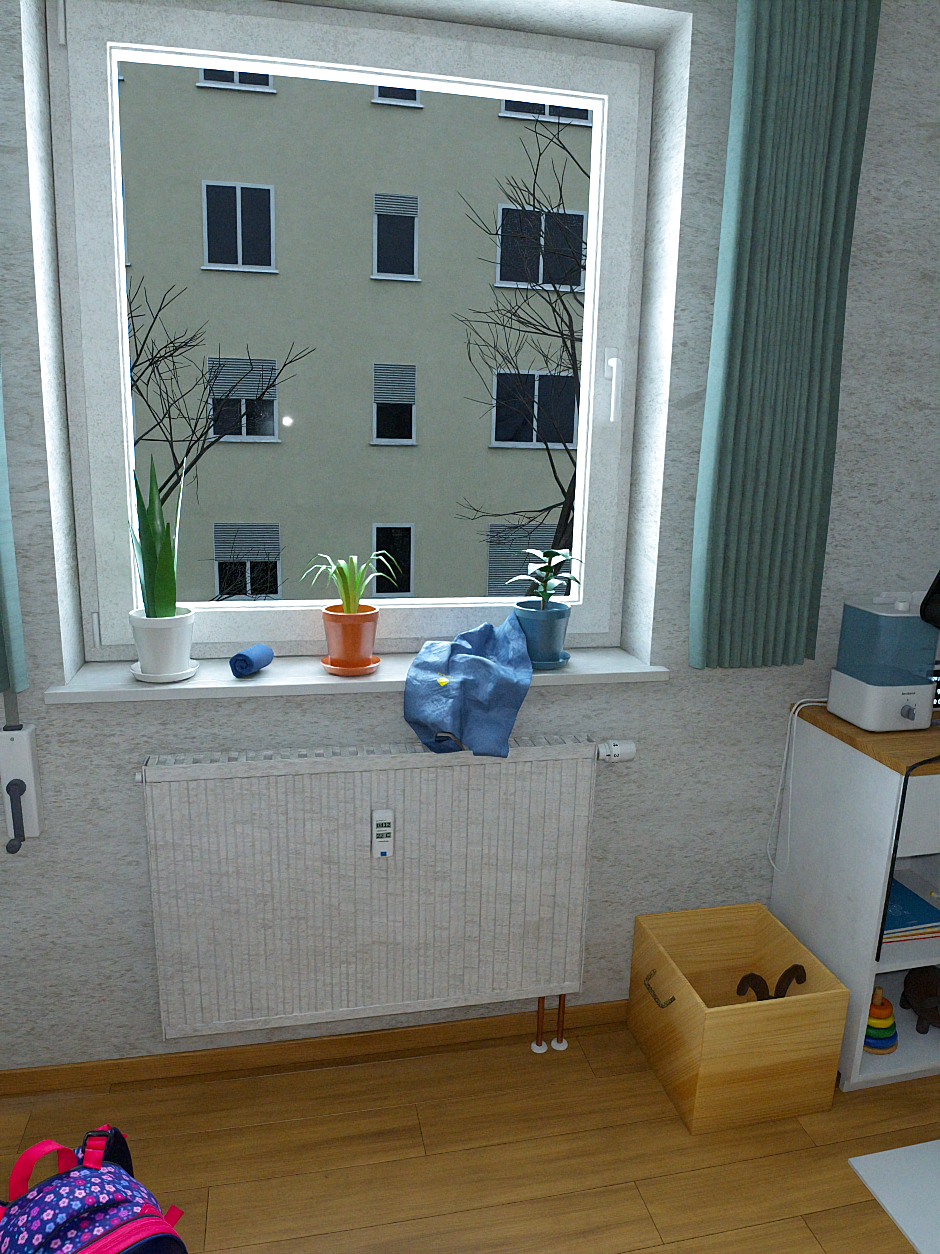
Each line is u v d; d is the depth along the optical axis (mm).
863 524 1933
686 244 1703
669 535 1835
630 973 2069
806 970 1875
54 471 1585
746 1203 1575
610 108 1751
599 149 1786
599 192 1804
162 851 1651
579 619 1990
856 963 1780
